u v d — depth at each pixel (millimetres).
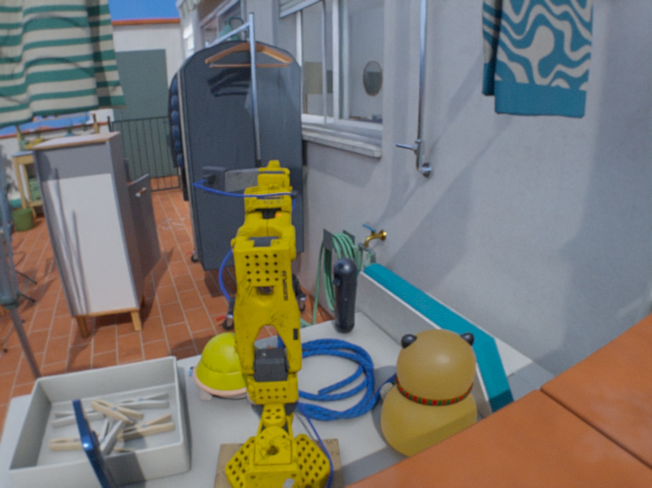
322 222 2359
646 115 744
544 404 323
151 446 460
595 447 272
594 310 949
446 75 1277
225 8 3354
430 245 1523
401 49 1450
